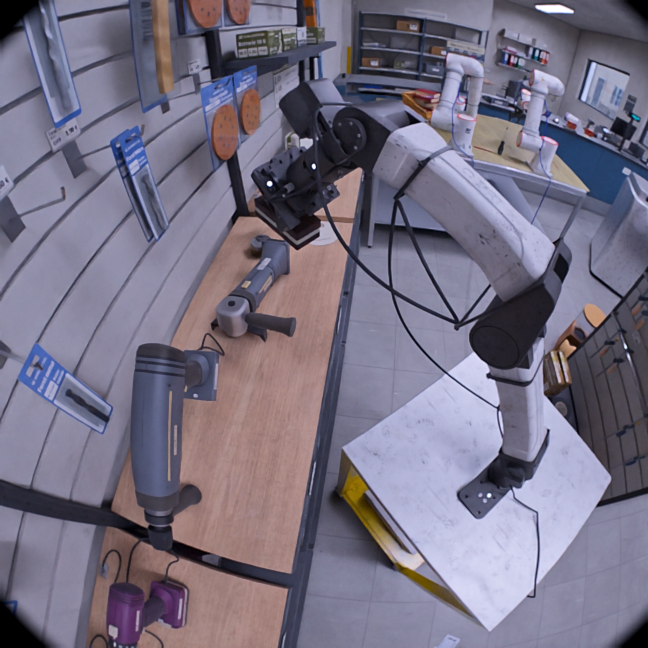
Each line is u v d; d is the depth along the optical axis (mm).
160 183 578
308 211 420
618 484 850
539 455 378
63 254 355
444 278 2096
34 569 226
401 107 261
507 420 363
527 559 381
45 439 333
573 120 2430
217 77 629
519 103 1637
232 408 619
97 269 439
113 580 366
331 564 1086
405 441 541
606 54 3089
